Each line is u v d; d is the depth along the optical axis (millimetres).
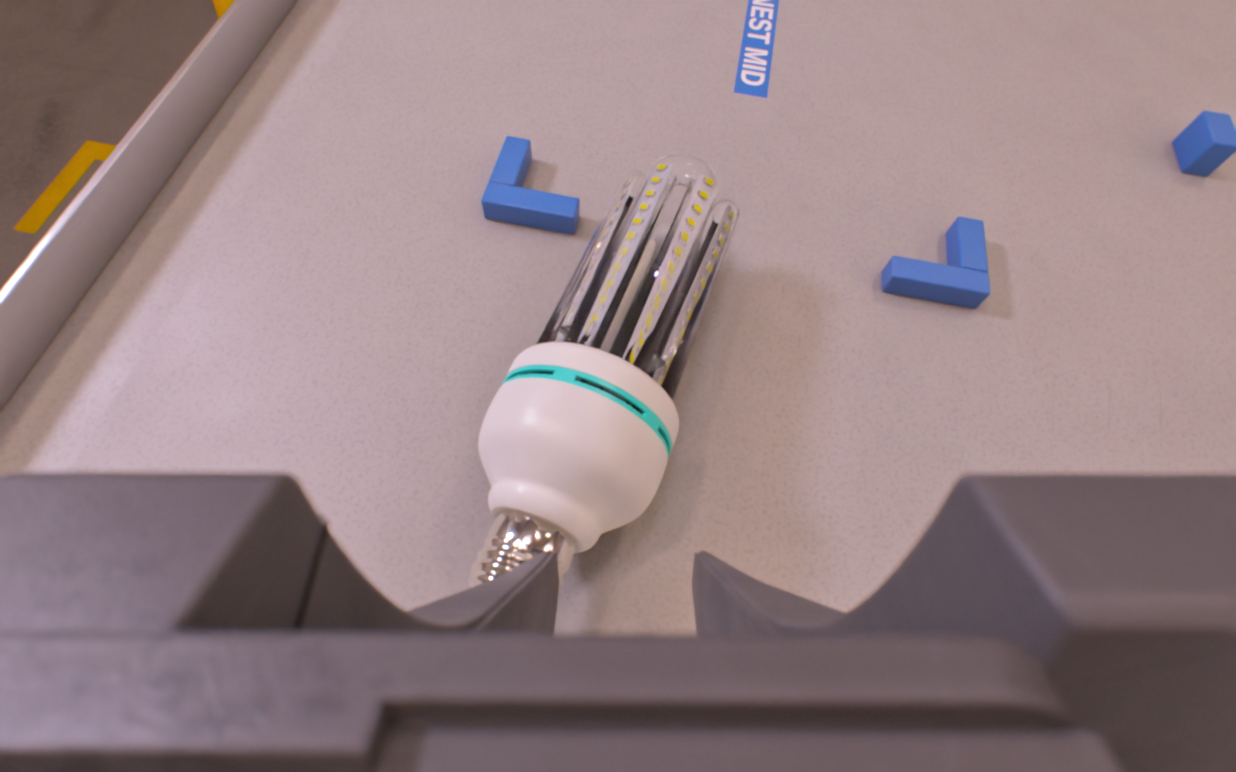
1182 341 275
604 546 221
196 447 230
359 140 304
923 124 331
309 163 296
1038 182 315
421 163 300
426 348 254
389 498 225
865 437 246
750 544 224
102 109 1544
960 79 349
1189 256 298
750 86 336
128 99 1565
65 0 1725
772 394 252
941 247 292
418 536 219
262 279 265
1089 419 254
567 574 216
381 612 51
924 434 247
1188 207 313
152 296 258
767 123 325
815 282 279
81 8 1714
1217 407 260
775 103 332
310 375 245
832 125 327
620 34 352
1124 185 317
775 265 282
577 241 283
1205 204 314
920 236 295
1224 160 313
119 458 226
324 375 246
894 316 273
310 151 299
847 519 230
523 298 267
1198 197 316
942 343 268
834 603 216
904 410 252
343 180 292
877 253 289
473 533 221
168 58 1640
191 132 294
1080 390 260
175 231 274
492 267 274
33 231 1366
